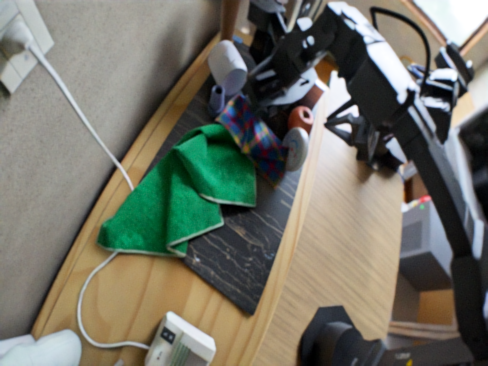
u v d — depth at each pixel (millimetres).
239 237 350
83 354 277
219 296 321
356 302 431
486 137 340
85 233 342
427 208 628
